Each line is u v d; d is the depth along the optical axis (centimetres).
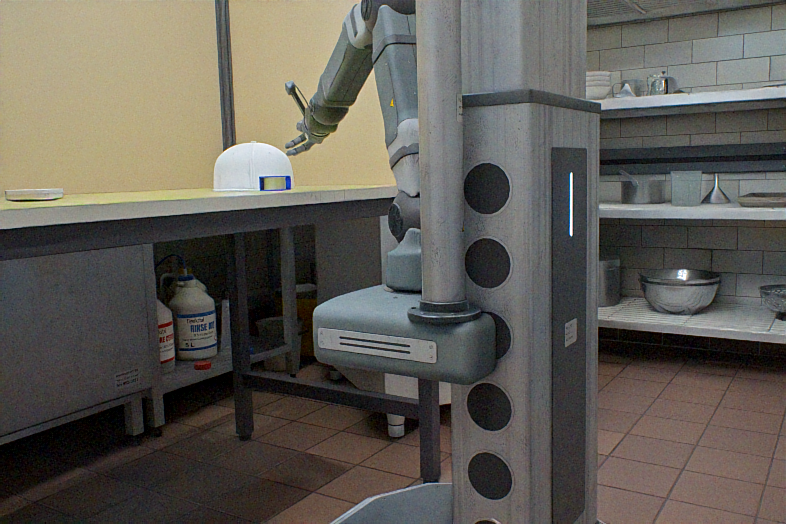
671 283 284.6
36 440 232.5
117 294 213.3
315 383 210.4
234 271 219.9
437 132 83.3
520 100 83.9
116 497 189.2
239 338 222.1
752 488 184.3
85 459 215.5
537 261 87.4
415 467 203.1
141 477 201.5
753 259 307.7
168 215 112.2
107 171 186.5
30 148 169.1
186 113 207.2
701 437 219.9
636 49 323.0
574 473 102.0
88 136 181.5
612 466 200.0
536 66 88.4
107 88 185.4
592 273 105.6
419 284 102.4
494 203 87.4
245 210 127.3
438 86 82.6
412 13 110.6
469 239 89.9
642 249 331.9
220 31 215.1
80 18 178.2
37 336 192.7
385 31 108.4
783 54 293.1
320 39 198.3
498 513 92.2
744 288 310.9
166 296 296.0
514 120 84.8
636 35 322.3
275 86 209.0
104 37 184.0
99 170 184.5
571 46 98.4
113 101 187.0
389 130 108.0
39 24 169.6
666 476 192.7
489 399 90.9
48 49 171.7
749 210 258.0
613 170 332.5
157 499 187.4
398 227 104.7
